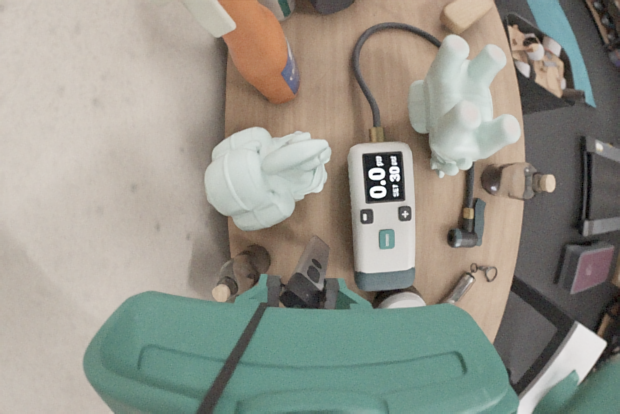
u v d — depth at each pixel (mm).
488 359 75
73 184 125
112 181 168
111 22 124
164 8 189
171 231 256
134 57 170
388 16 226
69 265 118
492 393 57
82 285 128
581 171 850
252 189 155
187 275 284
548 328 1001
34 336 65
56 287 101
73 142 121
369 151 212
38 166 89
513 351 1064
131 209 193
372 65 239
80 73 112
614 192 667
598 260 706
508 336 1061
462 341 90
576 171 862
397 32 228
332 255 274
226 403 57
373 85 243
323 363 82
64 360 86
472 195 233
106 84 144
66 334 99
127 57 161
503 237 240
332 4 214
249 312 107
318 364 81
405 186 211
